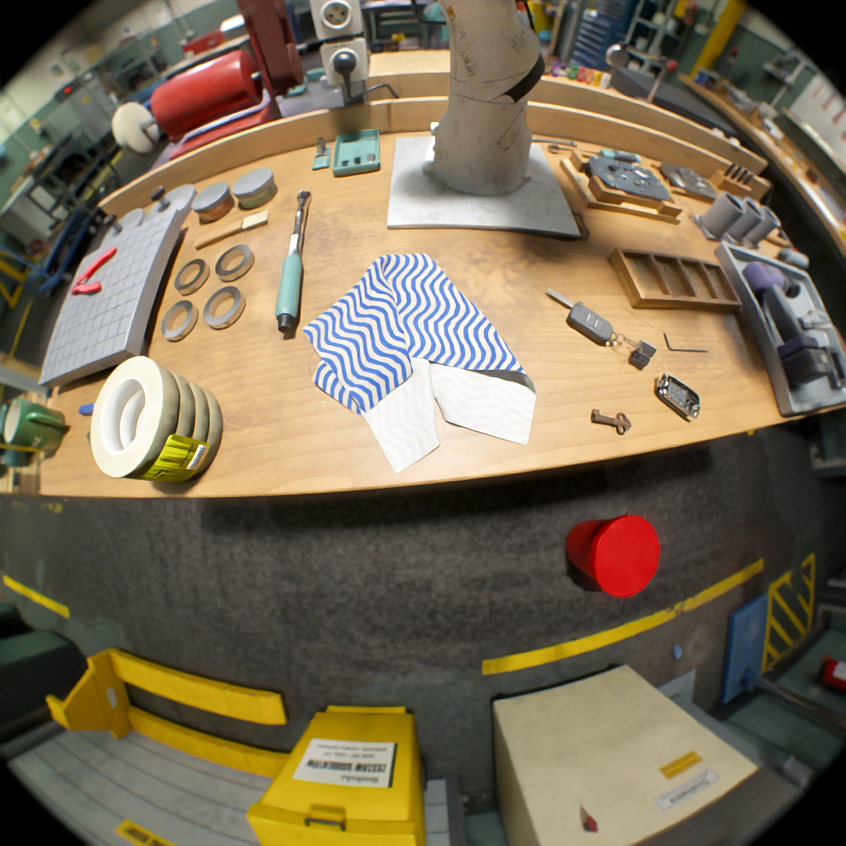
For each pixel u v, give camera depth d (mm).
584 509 1088
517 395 304
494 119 257
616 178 348
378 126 417
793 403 265
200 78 282
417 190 373
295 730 880
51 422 286
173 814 380
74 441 309
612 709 646
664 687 850
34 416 242
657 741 438
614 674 828
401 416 300
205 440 275
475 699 919
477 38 161
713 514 1045
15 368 896
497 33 150
